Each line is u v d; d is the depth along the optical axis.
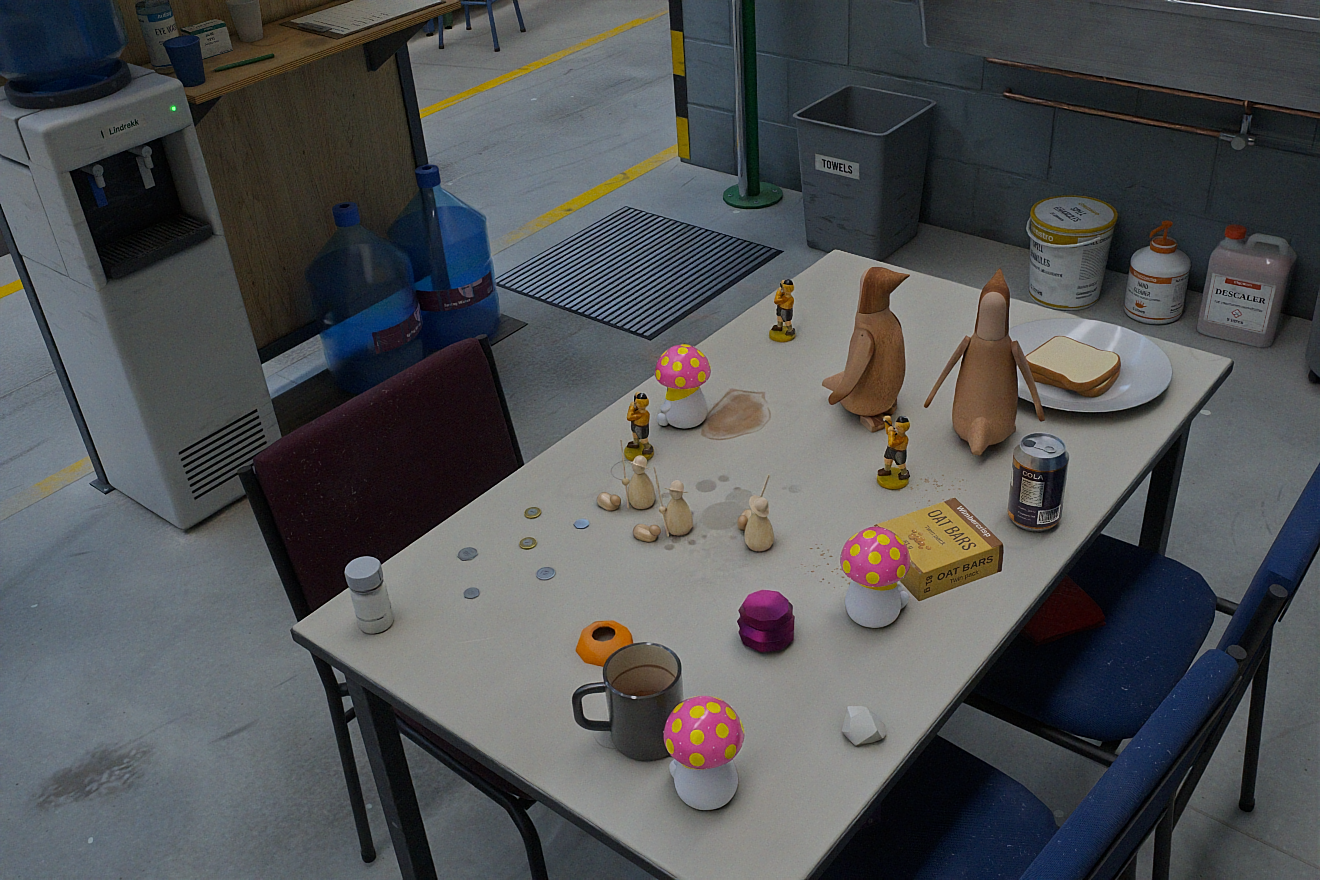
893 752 1.334
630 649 1.355
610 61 5.551
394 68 3.421
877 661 1.443
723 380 1.955
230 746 2.404
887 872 1.522
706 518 1.678
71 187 2.477
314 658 1.870
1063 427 1.794
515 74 5.490
